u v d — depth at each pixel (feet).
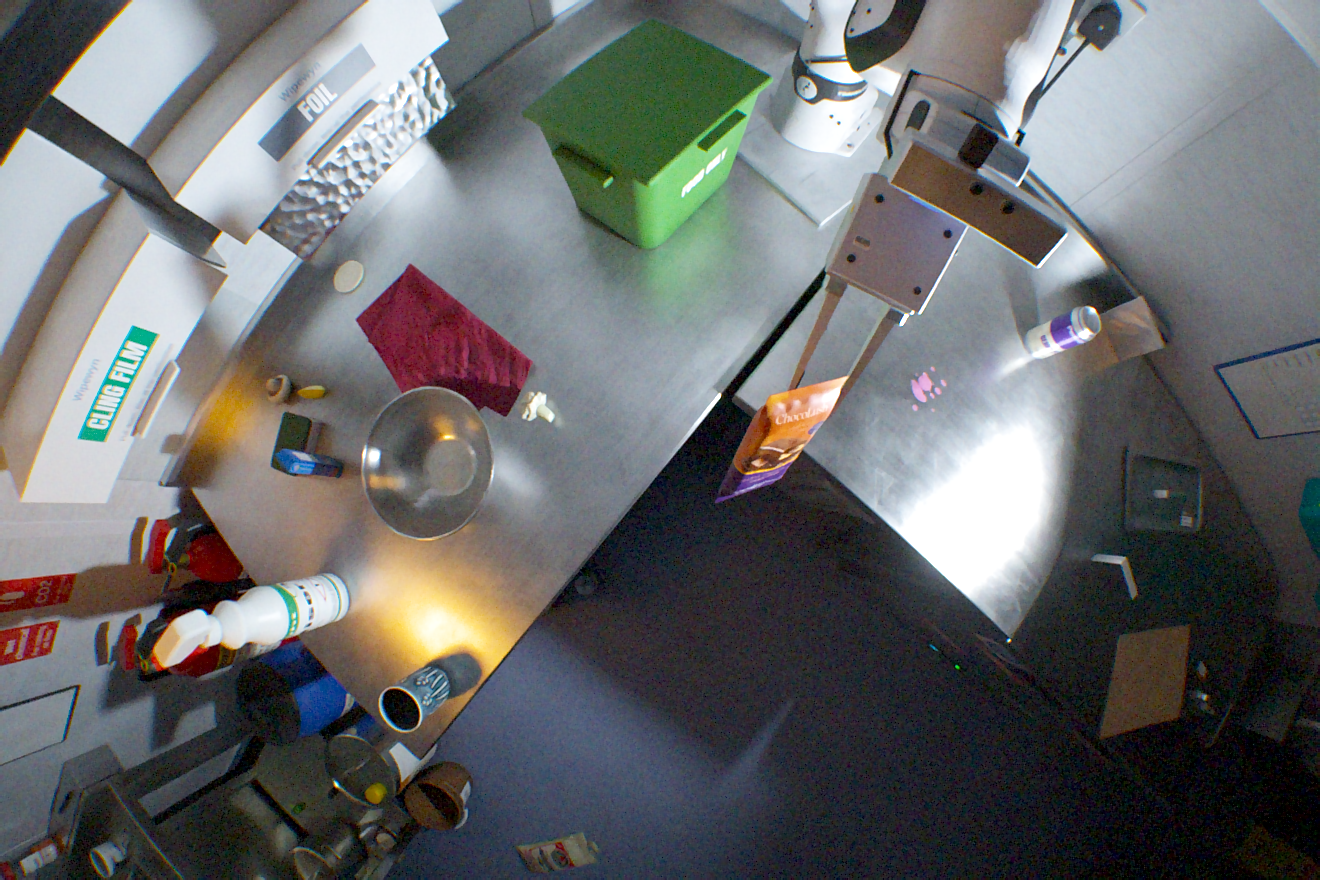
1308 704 1.949
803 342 1.995
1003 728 4.658
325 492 1.984
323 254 1.977
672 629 4.811
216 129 0.767
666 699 4.745
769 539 4.886
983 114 0.619
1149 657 1.918
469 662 1.921
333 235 1.952
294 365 2.040
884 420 1.966
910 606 3.374
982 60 0.567
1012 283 2.028
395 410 1.806
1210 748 1.830
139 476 1.649
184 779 3.302
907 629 4.658
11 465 0.680
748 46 2.200
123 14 0.476
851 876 4.503
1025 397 1.976
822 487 3.331
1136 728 1.878
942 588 2.461
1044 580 1.899
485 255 2.077
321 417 2.015
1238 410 1.730
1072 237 1.910
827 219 2.057
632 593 4.843
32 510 1.100
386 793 3.592
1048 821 4.497
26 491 0.683
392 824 3.954
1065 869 4.393
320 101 0.930
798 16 2.057
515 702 4.739
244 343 1.857
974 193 0.512
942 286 2.022
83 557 1.456
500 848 4.563
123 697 2.068
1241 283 1.302
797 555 4.870
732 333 2.038
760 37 2.209
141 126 0.697
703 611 4.826
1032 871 4.417
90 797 1.633
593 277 2.063
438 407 1.899
